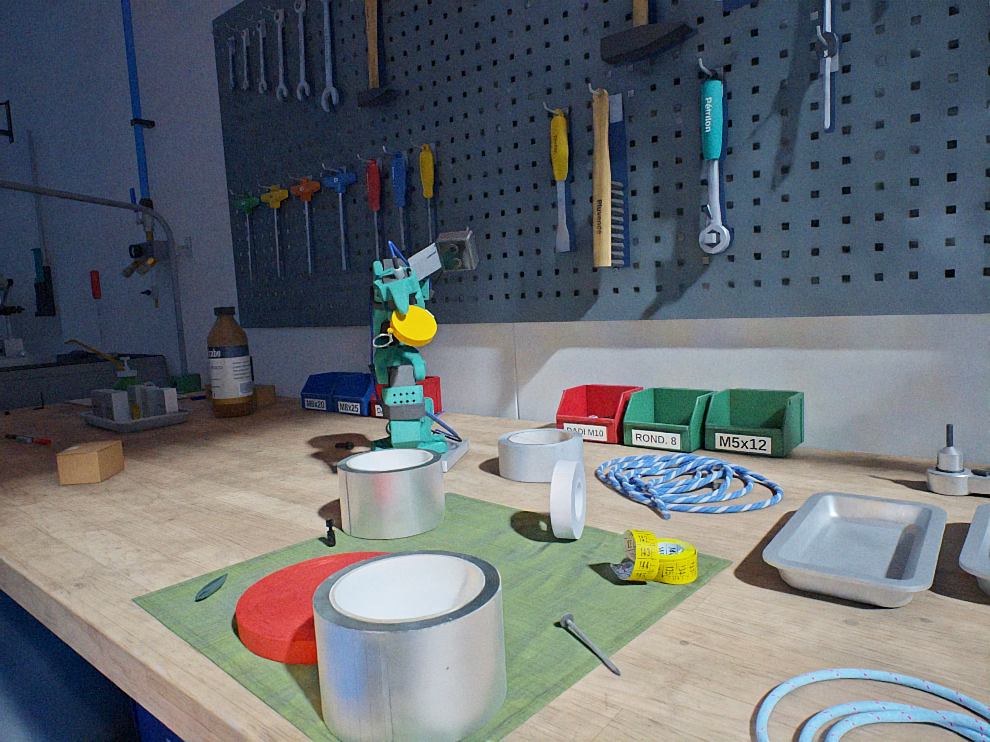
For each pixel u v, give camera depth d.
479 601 0.356
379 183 1.398
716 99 0.922
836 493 0.633
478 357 1.312
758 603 0.476
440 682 0.335
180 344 1.935
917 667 0.387
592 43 1.059
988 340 0.791
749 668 0.396
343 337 1.576
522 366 1.245
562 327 1.177
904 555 0.536
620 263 1.044
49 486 0.919
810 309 0.900
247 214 1.725
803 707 0.357
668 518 0.659
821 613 0.457
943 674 0.379
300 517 0.727
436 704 0.335
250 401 1.459
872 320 0.867
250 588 0.505
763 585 0.504
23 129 2.795
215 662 0.433
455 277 1.305
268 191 1.676
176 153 1.982
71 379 1.934
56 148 2.583
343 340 1.577
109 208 2.332
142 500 0.826
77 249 2.564
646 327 1.074
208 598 0.531
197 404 1.665
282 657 0.427
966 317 0.802
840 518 0.622
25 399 1.847
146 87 2.055
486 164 1.224
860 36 0.825
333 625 0.339
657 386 1.074
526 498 0.753
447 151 1.280
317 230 1.567
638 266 1.070
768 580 0.512
